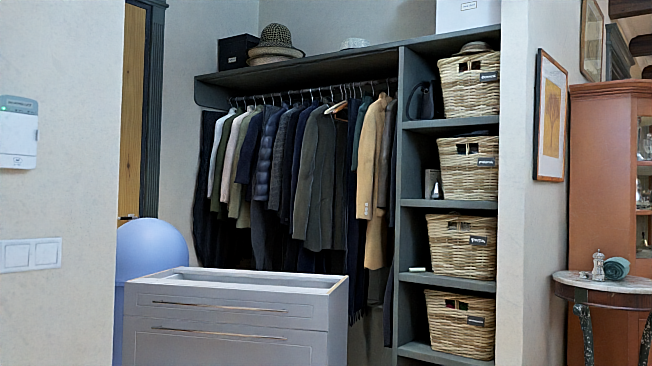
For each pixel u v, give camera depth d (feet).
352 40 9.480
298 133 9.950
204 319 7.093
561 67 8.139
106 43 4.841
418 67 8.805
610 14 12.758
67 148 4.550
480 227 7.711
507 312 6.983
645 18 14.604
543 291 7.743
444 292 7.978
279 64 9.934
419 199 8.125
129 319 7.318
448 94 8.044
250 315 6.964
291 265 10.139
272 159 10.391
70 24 4.565
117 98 4.935
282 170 10.061
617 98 8.451
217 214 11.726
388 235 9.636
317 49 11.893
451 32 7.896
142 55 10.361
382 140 8.891
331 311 6.990
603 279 7.262
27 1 4.274
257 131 10.860
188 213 11.311
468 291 9.266
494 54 7.582
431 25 10.238
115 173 4.923
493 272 7.760
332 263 11.363
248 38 11.382
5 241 4.128
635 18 14.625
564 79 8.427
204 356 7.077
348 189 9.682
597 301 6.986
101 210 4.811
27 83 4.278
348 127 9.724
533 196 7.254
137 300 7.306
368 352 10.137
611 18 12.977
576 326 8.688
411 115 8.605
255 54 10.664
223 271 8.516
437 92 8.581
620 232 8.359
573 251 8.756
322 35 11.822
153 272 8.681
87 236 4.703
